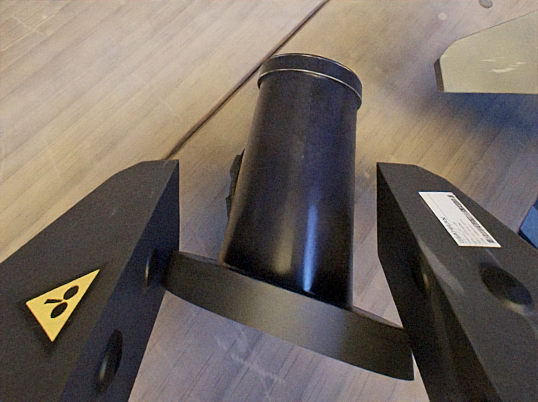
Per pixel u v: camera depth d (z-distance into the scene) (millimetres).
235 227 84
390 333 67
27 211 194
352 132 99
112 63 226
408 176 85
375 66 231
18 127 210
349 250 83
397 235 77
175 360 174
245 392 171
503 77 96
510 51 97
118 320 60
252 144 96
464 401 55
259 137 95
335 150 91
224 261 82
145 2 243
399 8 249
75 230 70
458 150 213
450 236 68
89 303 56
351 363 61
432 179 84
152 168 88
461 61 100
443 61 102
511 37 98
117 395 62
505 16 250
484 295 58
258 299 63
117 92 219
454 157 212
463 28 245
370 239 194
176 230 91
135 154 205
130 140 208
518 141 217
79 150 205
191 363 174
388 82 227
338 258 79
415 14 248
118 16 239
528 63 95
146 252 71
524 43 96
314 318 62
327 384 173
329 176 86
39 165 202
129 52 229
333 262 78
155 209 75
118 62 226
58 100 216
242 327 179
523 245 68
